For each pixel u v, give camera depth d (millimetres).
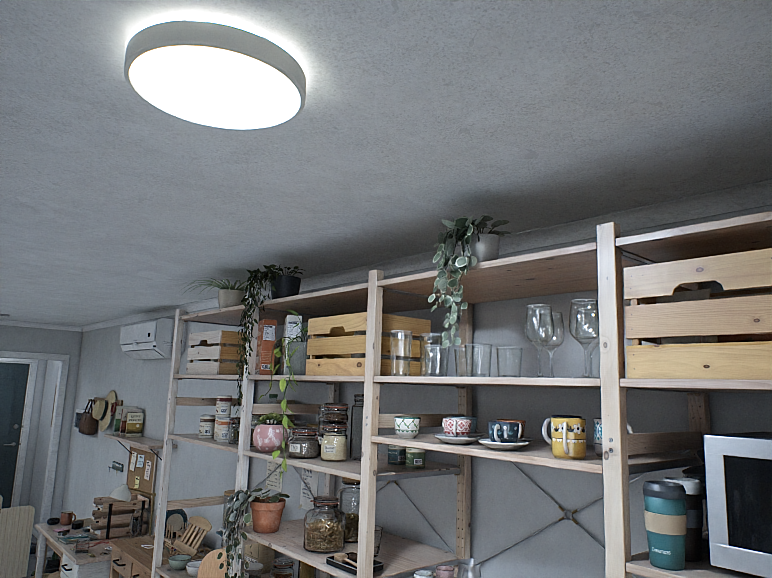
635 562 1239
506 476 2098
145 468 4653
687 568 1209
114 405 5374
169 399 3193
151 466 4565
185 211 2024
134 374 5171
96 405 5400
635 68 1049
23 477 7483
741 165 1462
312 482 2966
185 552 3261
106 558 3804
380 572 1943
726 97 1138
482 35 968
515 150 1420
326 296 2252
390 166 1550
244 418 2542
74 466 6181
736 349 1142
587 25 932
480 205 1846
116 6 927
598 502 1828
